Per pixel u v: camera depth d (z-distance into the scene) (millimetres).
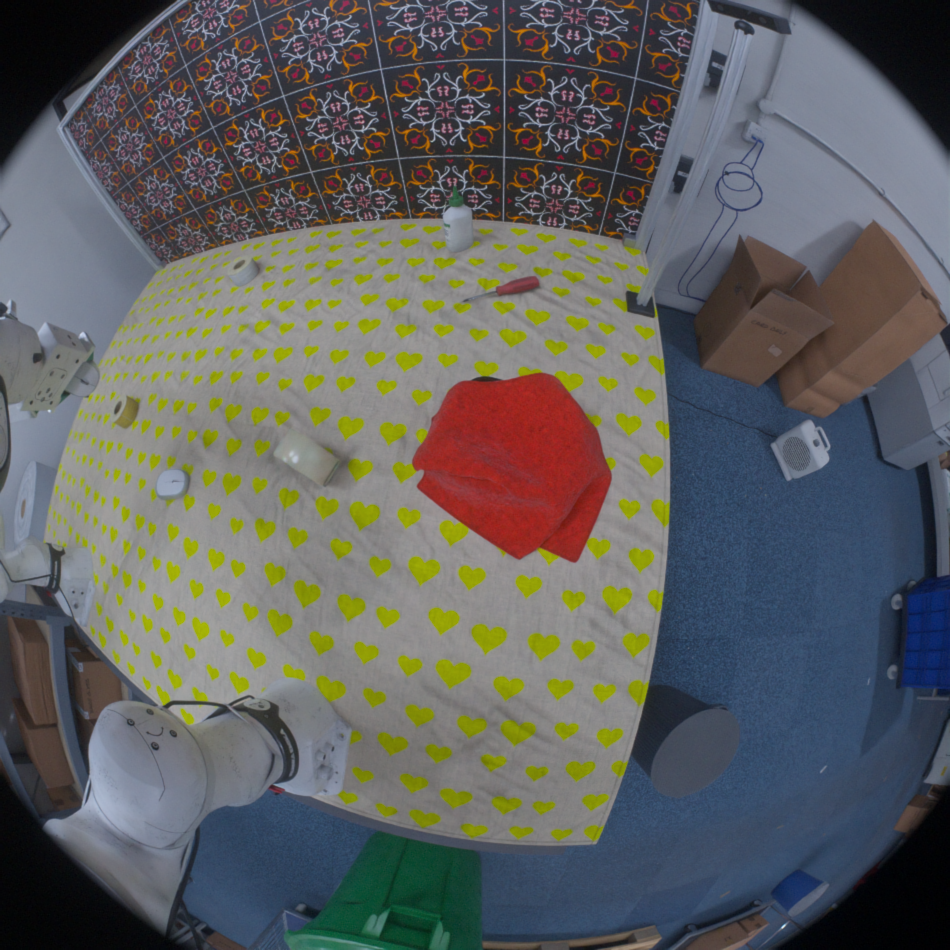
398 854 621
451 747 395
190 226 691
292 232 776
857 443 1249
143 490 535
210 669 425
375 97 403
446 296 641
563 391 483
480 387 497
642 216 613
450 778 377
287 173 581
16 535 464
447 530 498
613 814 816
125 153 299
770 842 548
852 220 568
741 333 1099
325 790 360
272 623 456
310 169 580
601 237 704
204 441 563
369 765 383
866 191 393
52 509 530
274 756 261
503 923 568
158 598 463
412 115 454
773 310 909
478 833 337
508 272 660
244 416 575
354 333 621
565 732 397
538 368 579
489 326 612
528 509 468
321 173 596
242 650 440
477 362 586
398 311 633
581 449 456
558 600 461
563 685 421
